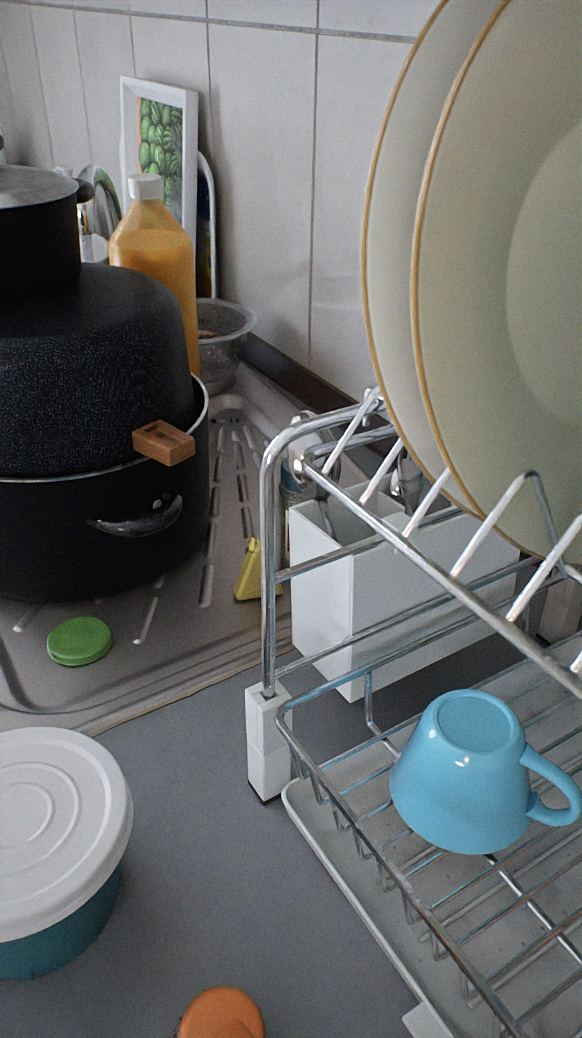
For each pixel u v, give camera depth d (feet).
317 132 2.853
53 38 4.832
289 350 3.483
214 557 2.469
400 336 1.031
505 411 1.062
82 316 2.020
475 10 0.969
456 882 1.552
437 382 0.947
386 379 1.018
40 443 1.980
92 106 4.616
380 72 2.487
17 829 1.363
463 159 0.900
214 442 3.133
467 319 0.977
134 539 2.194
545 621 2.105
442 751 1.397
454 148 0.883
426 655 1.828
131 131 3.982
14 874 1.294
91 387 1.953
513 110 0.938
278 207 3.220
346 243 2.898
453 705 1.476
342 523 1.828
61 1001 1.377
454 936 1.465
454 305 0.952
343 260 2.944
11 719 1.884
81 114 4.805
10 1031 1.338
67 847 1.336
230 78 3.248
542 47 0.931
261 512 1.318
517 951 1.444
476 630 1.896
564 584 2.004
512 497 1.073
